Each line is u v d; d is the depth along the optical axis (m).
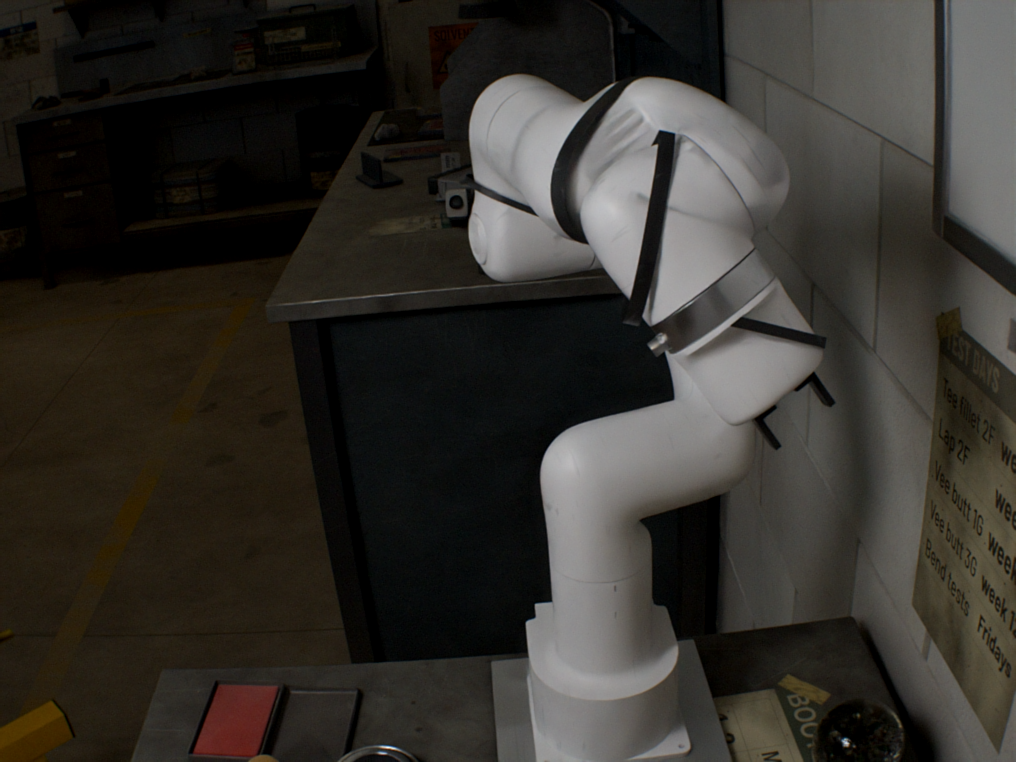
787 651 0.968
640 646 0.824
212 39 5.046
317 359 1.603
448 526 1.786
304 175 5.044
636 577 0.793
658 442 0.767
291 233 5.338
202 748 0.869
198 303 4.437
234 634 2.290
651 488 0.764
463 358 1.662
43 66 5.055
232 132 5.295
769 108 1.234
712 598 1.935
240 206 5.003
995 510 0.693
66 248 4.801
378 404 1.688
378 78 5.153
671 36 1.459
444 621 1.868
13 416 3.484
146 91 4.523
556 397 1.697
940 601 0.805
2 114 5.142
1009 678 0.668
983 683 0.714
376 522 1.777
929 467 0.821
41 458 3.161
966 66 0.647
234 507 2.818
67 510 2.843
